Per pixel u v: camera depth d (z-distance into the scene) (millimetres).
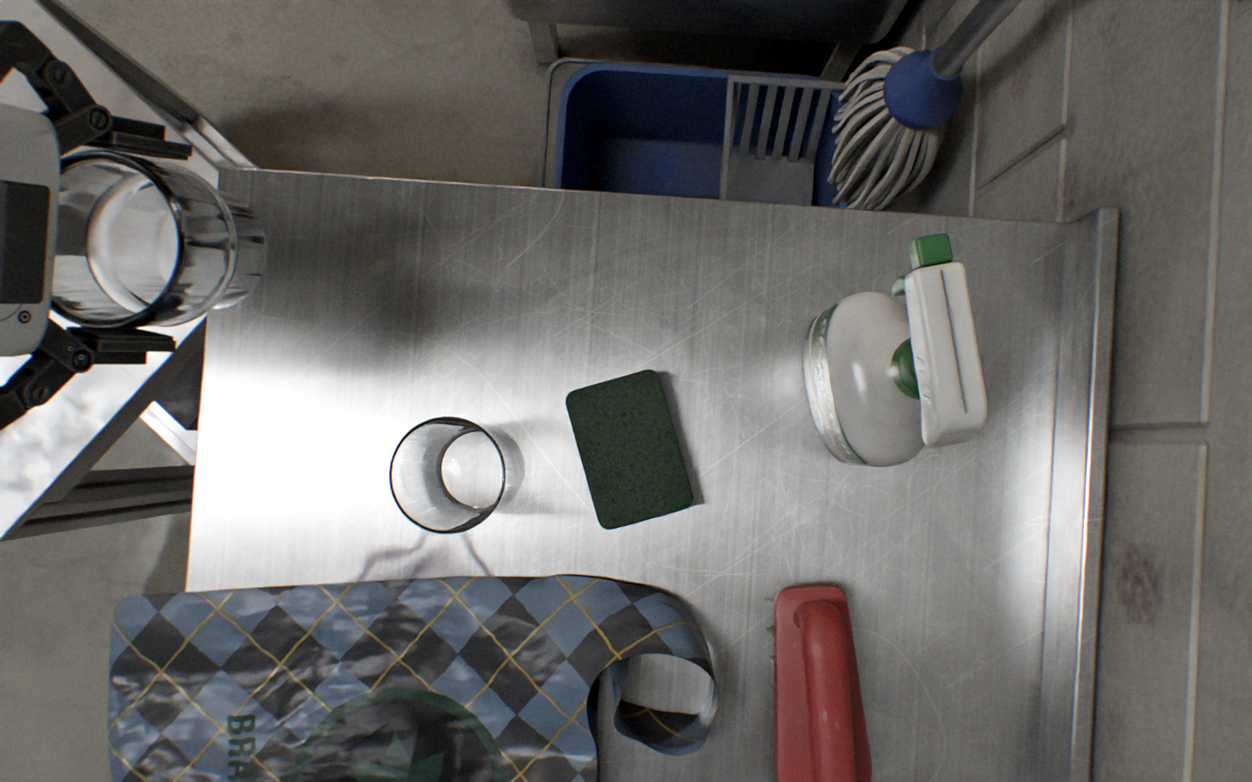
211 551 796
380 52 1697
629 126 1640
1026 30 968
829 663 712
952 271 533
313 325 801
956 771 793
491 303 802
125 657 792
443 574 795
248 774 783
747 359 802
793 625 760
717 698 747
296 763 785
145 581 1669
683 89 1484
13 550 1670
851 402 676
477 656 784
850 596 797
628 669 794
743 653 795
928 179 1272
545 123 1448
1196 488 627
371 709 785
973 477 800
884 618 796
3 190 395
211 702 789
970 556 798
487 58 1697
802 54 1699
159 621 790
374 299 802
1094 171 800
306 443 799
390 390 800
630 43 1699
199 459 798
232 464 798
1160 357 681
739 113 1558
